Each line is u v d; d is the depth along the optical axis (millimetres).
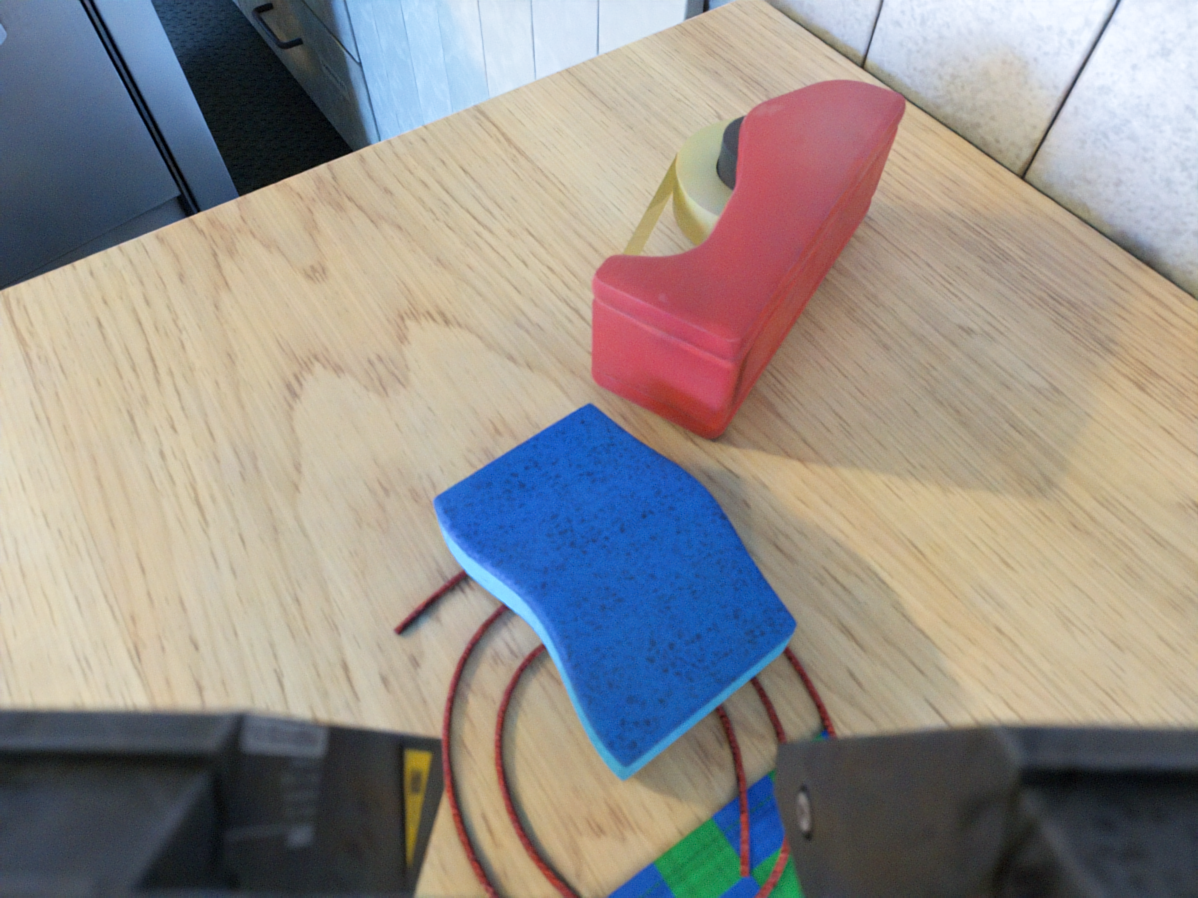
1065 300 338
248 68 1697
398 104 1114
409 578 273
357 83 1233
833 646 260
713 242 275
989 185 376
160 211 1164
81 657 259
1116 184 355
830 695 251
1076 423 305
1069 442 300
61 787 63
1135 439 301
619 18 587
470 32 810
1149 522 283
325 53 1306
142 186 1083
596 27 618
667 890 222
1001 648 259
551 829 232
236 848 68
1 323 334
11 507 288
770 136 305
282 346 327
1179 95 319
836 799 111
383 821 112
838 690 252
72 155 998
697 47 436
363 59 1151
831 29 446
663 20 546
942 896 76
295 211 369
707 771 240
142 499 290
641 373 290
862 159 299
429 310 337
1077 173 368
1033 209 367
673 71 425
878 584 271
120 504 289
